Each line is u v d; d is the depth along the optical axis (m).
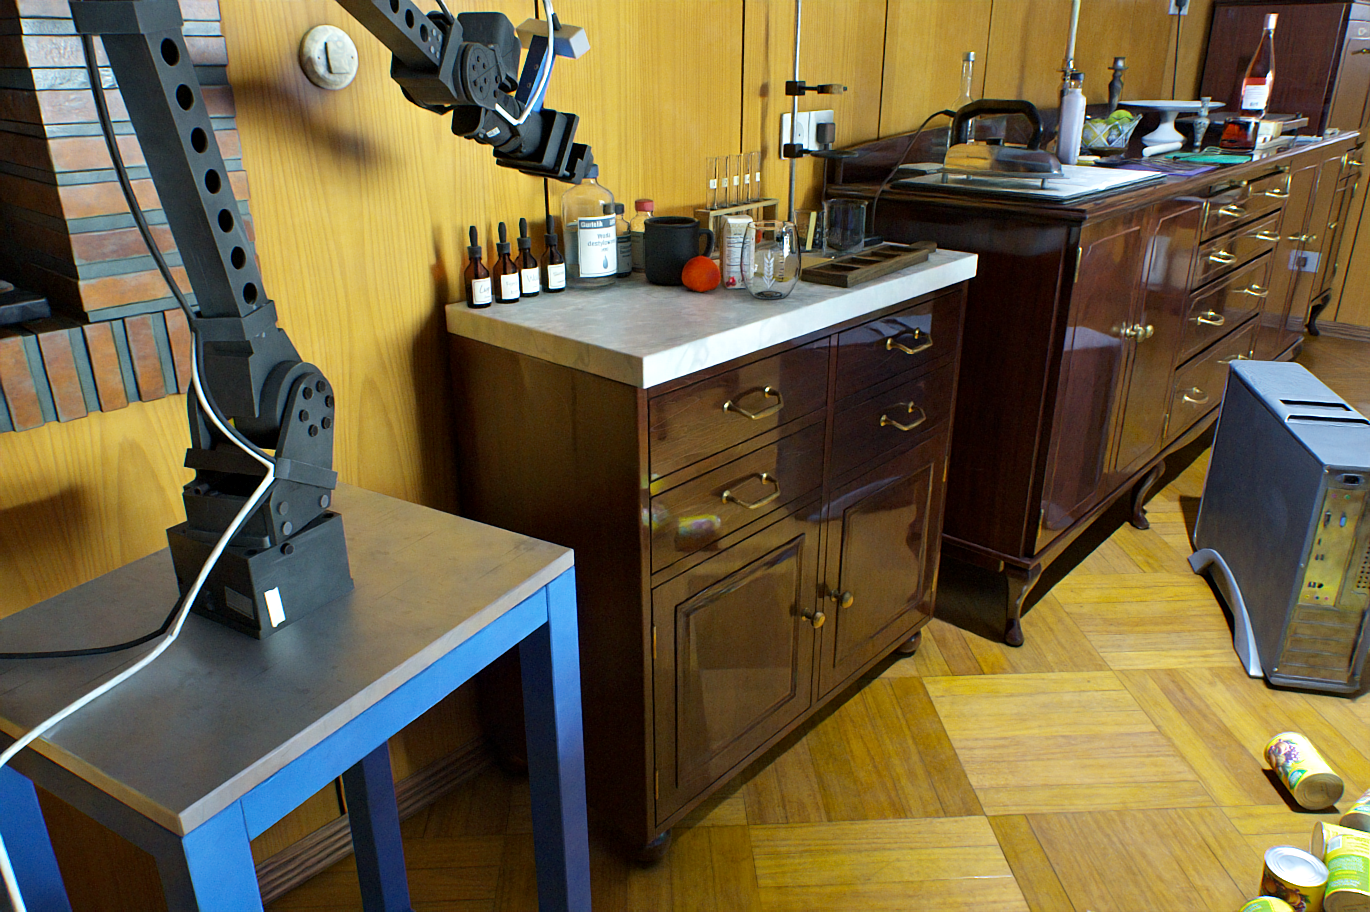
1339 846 1.396
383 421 1.428
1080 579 2.344
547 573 0.833
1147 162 2.379
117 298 1.106
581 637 1.432
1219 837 1.577
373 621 0.753
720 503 1.394
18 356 1.048
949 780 1.703
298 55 1.210
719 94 1.780
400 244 1.378
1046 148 2.592
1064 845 1.563
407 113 1.336
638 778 1.435
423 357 1.452
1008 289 1.867
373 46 1.277
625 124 1.631
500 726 1.664
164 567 0.833
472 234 1.376
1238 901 1.459
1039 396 1.885
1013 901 1.461
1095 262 1.854
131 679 0.685
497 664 1.613
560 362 1.289
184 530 0.751
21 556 1.119
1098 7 2.869
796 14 1.784
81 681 0.683
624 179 1.660
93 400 1.118
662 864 1.531
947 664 2.023
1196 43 3.554
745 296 1.470
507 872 1.517
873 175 2.131
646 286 1.535
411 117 1.342
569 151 1.117
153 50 0.598
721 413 1.344
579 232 1.485
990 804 1.649
